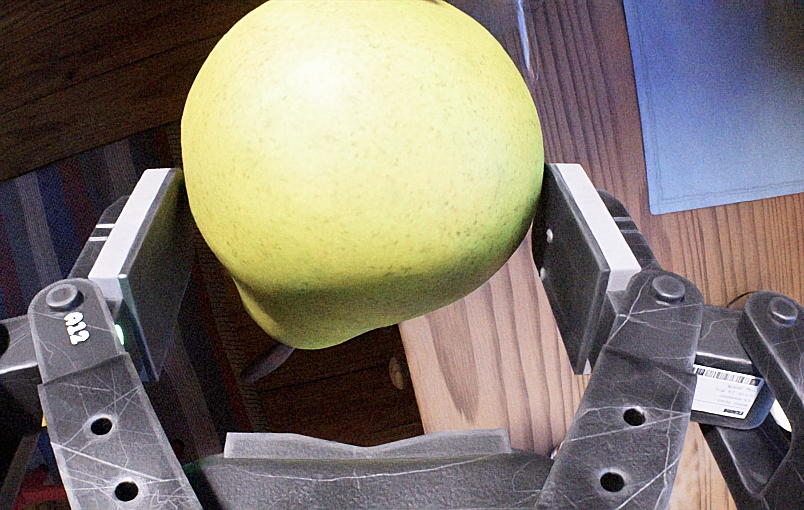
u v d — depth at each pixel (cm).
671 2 37.9
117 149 102.2
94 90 100.4
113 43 99.2
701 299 8.6
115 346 7.5
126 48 99.6
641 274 9.0
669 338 7.9
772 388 7.6
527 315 41.1
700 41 38.5
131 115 101.7
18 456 8.2
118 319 8.8
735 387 8.5
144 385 109.7
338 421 113.3
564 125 39.1
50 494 98.9
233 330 108.9
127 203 10.5
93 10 97.9
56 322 7.8
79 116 101.0
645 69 38.7
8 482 7.7
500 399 42.1
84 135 101.7
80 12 97.7
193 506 5.2
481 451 6.7
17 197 102.2
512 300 40.9
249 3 99.8
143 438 5.8
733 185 40.4
